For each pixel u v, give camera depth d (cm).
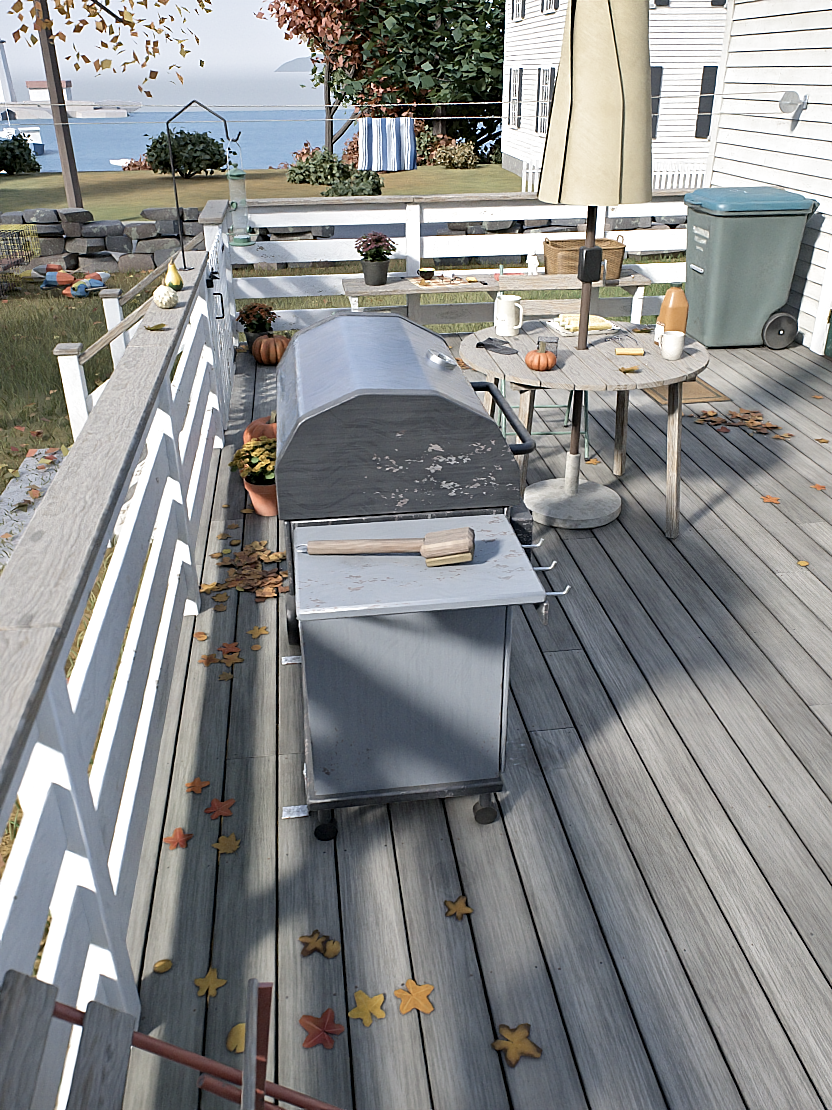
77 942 159.0
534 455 463.7
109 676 196.7
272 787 250.0
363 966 199.9
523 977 197.2
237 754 262.3
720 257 599.2
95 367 798.6
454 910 212.6
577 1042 183.8
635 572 355.2
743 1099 174.4
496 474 190.6
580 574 354.1
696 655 304.7
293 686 291.1
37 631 141.1
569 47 316.5
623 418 422.0
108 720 202.8
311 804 224.0
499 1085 176.2
